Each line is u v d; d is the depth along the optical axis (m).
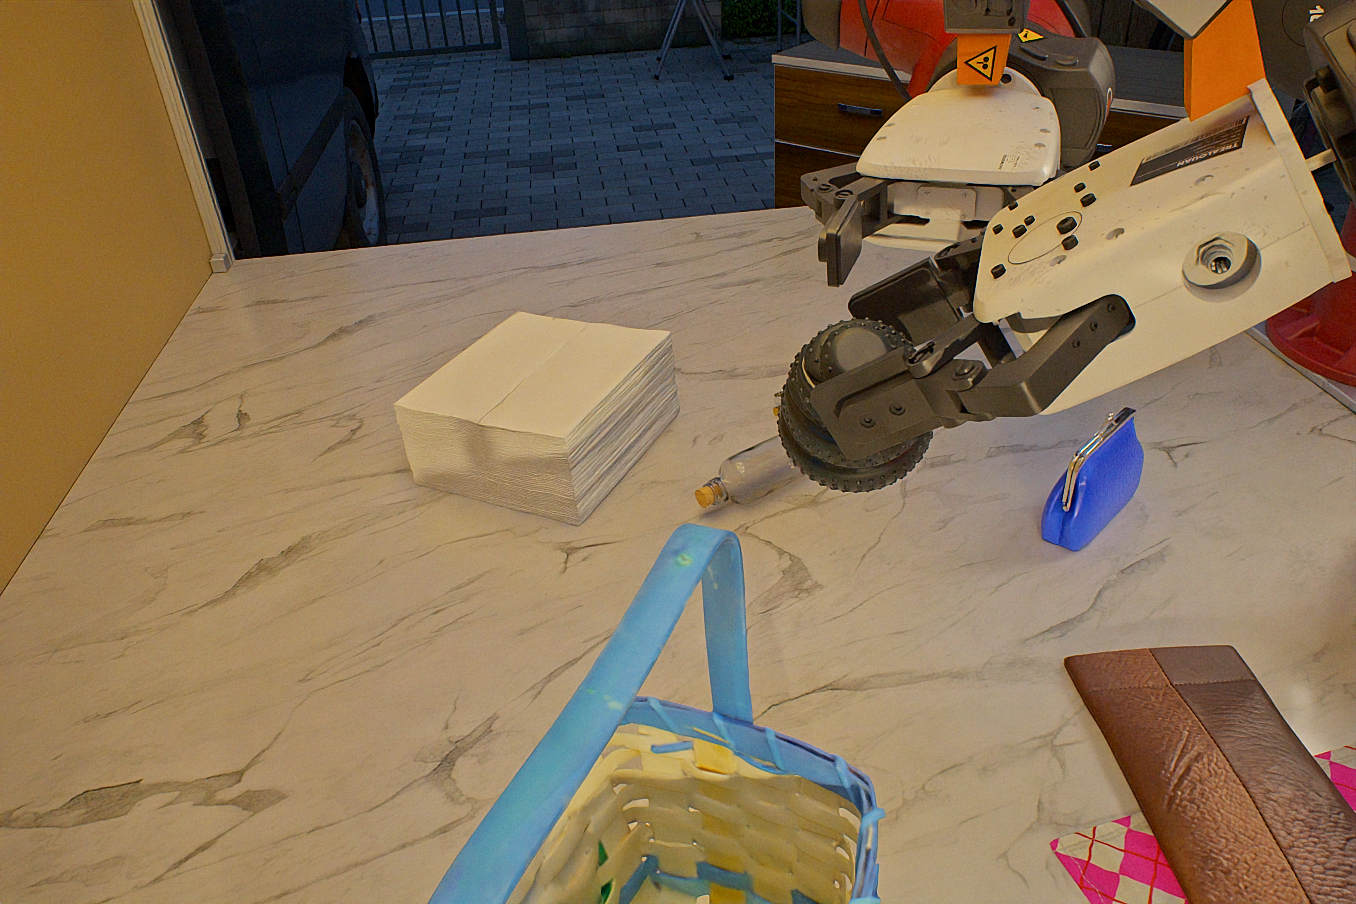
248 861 0.552
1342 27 0.293
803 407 0.393
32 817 0.584
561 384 0.816
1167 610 0.677
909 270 0.422
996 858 0.529
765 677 0.645
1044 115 0.552
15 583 0.766
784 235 1.273
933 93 0.592
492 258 1.260
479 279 1.207
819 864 0.461
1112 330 0.318
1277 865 0.503
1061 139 0.606
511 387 0.821
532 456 0.771
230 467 0.887
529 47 6.306
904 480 0.817
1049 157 0.518
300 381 1.014
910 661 0.650
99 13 1.031
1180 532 0.744
